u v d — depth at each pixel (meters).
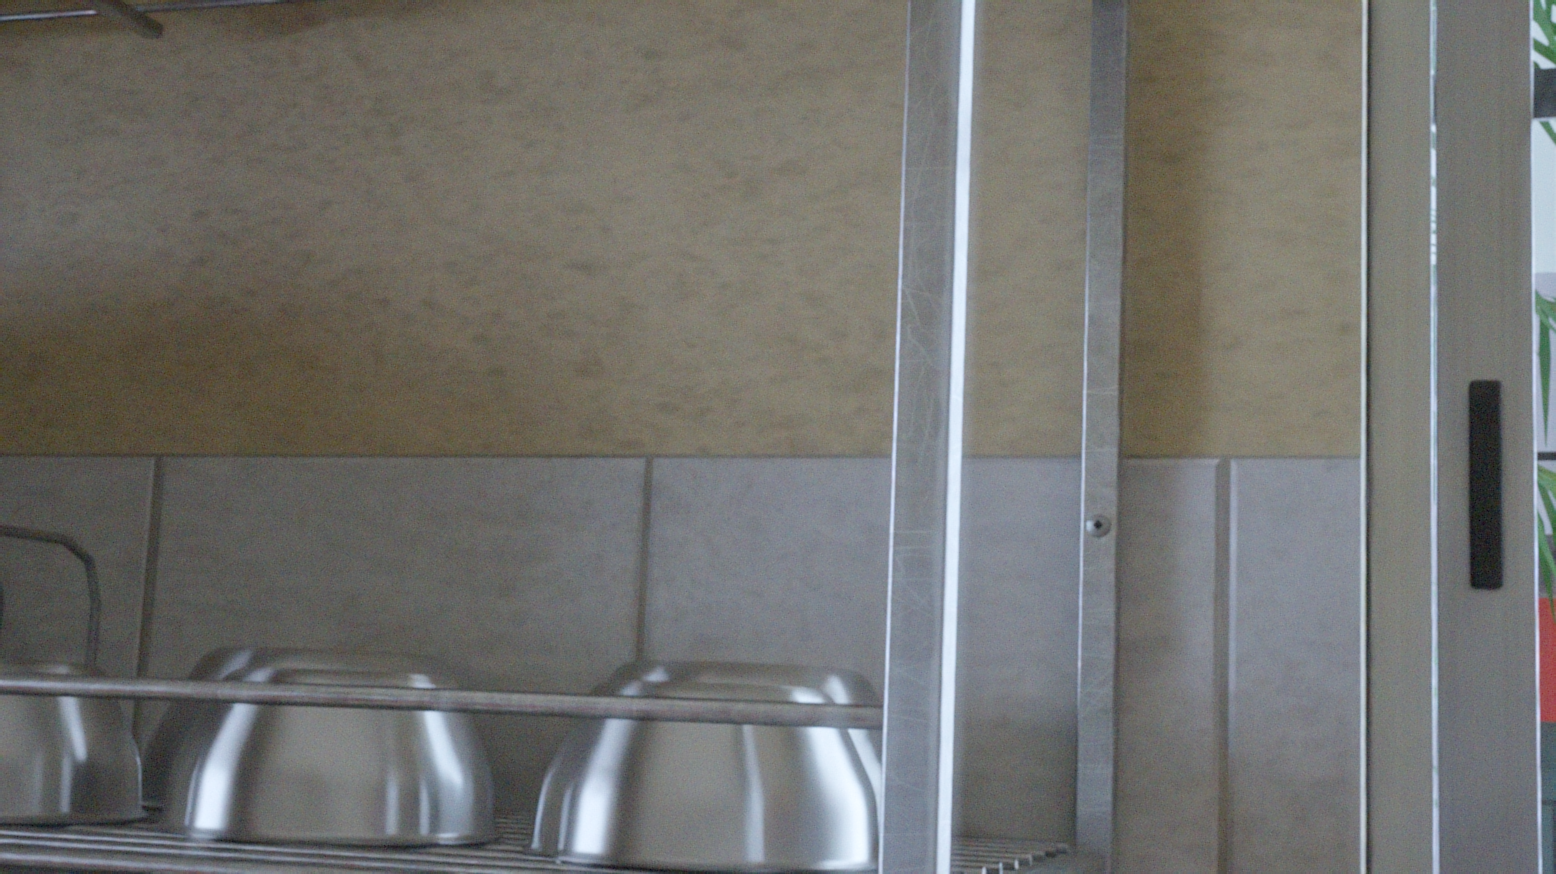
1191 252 0.676
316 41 0.787
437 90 0.769
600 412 0.730
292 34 0.791
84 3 0.749
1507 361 0.783
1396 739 0.718
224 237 0.787
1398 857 0.713
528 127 0.755
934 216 0.416
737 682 0.577
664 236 0.733
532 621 0.721
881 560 0.687
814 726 0.412
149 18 0.777
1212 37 0.685
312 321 0.770
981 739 0.669
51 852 0.459
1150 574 0.660
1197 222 0.677
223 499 0.765
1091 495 0.657
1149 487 0.664
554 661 0.717
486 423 0.743
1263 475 0.654
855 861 0.470
